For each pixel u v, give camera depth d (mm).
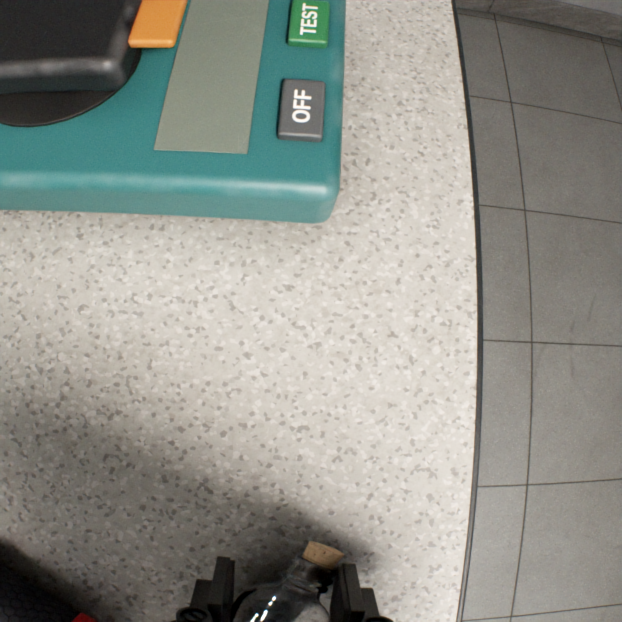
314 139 239
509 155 1279
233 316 266
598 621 1013
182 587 232
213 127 240
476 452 256
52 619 197
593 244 1236
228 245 275
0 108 236
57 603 209
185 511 242
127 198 245
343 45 262
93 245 271
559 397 1140
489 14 1403
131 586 231
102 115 240
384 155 292
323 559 215
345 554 241
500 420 1121
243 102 244
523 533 1062
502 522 1067
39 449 244
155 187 236
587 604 1023
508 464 1099
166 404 254
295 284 272
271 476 249
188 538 239
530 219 1239
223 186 236
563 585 1033
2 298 261
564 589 1031
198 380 258
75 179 232
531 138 1297
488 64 1350
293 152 240
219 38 253
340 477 251
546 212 1248
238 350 262
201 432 252
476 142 1281
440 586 239
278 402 258
